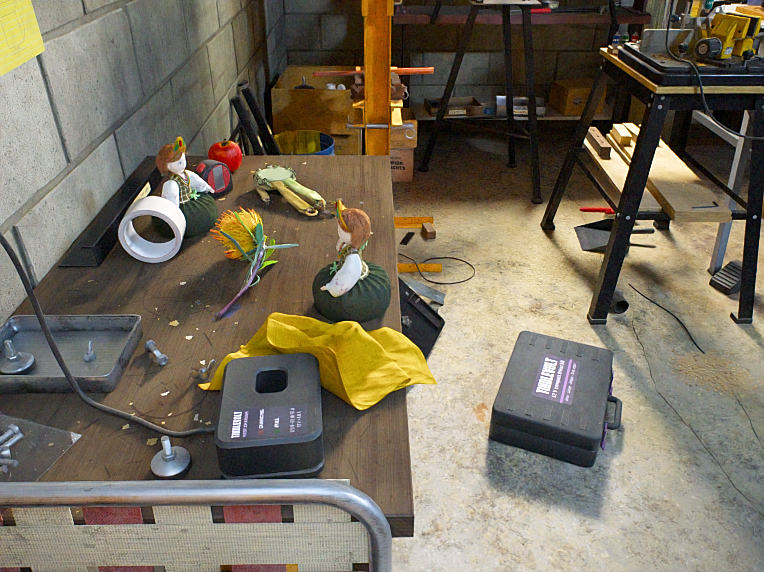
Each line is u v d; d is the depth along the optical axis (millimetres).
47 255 968
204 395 727
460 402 1858
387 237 1060
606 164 2371
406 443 665
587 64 3731
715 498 1567
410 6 3389
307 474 617
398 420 694
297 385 654
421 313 2107
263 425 605
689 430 1765
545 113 3513
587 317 2219
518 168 3427
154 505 548
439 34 3628
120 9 1255
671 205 2012
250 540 596
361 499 554
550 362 1840
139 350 798
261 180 1199
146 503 544
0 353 786
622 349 2076
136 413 702
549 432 1633
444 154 3606
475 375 1962
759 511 1534
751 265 2117
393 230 1082
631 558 1425
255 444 588
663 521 1509
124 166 1271
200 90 1833
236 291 916
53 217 987
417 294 2165
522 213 2949
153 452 653
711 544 1457
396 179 3260
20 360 750
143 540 594
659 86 1886
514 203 3043
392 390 723
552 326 2184
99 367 764
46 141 967
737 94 1916
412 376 755
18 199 890
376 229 1085
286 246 977
